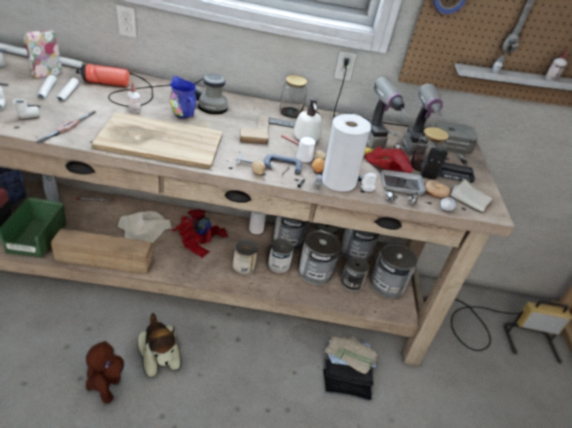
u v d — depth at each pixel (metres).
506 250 2.600
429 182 1.783
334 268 2.257
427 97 1.850
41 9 2.060
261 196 1.775
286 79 2.003
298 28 1.981
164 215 2.453
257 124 1.981
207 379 2.066
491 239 2.564
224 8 1.963
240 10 1.961
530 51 1.957
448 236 1.810
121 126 1.771
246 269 2.201
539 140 2.204
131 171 1.761
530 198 2.391
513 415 2.178
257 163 1.677
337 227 2.394
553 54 1.959
